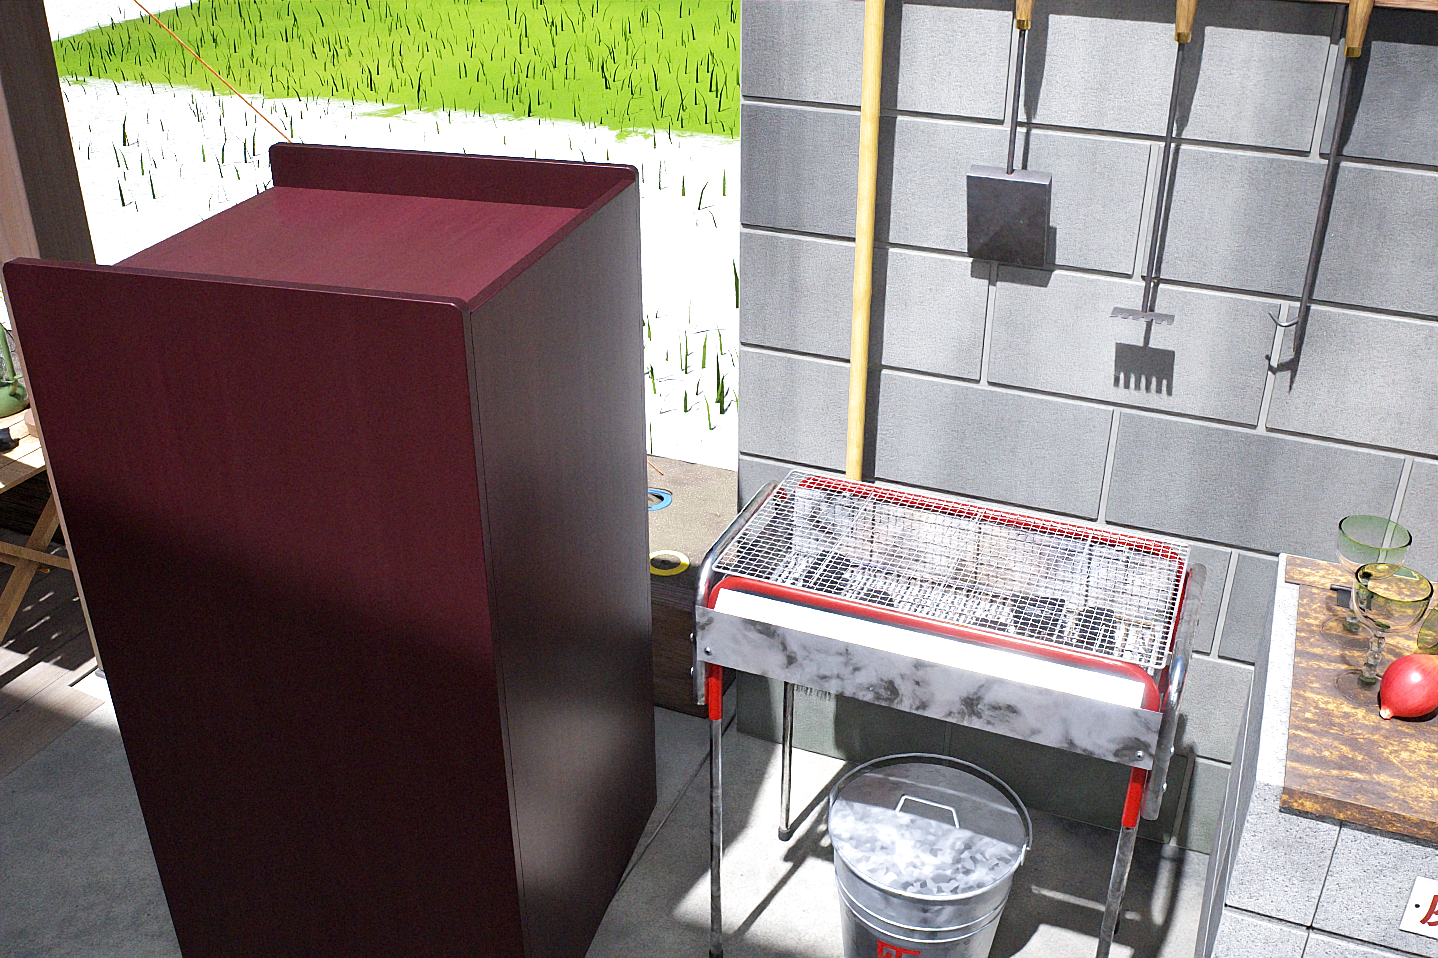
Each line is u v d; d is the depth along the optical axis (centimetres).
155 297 142.8
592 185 182.9
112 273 142.9
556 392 162.2
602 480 183.2
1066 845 224.0
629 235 181.5
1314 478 187.3
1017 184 179.4
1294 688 162.5
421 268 162.5
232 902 186.8
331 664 160.4
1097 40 173.6
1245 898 155.8
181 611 163.2
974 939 186.9
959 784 197.7
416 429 141.6
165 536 158.2
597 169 181.7
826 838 225.7
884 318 202.6
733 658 171.1
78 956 200.7
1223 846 184.2
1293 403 183.9
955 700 160.4
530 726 167.5
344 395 142.1
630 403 191.1
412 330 136.2
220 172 602.3
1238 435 189.0
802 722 243.0
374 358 139.0
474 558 147.4
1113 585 166.2
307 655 160.8
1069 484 202.5
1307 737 154.0
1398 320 173.9
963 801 193.6
